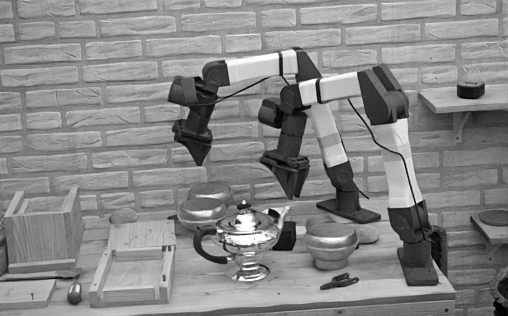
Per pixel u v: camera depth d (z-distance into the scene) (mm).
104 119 2675
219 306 2048
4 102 2647
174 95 2410
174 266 2274
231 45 2639
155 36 2623
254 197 2760
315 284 2135
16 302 2082
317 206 2630
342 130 2721
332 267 2206
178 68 2648
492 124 2745
